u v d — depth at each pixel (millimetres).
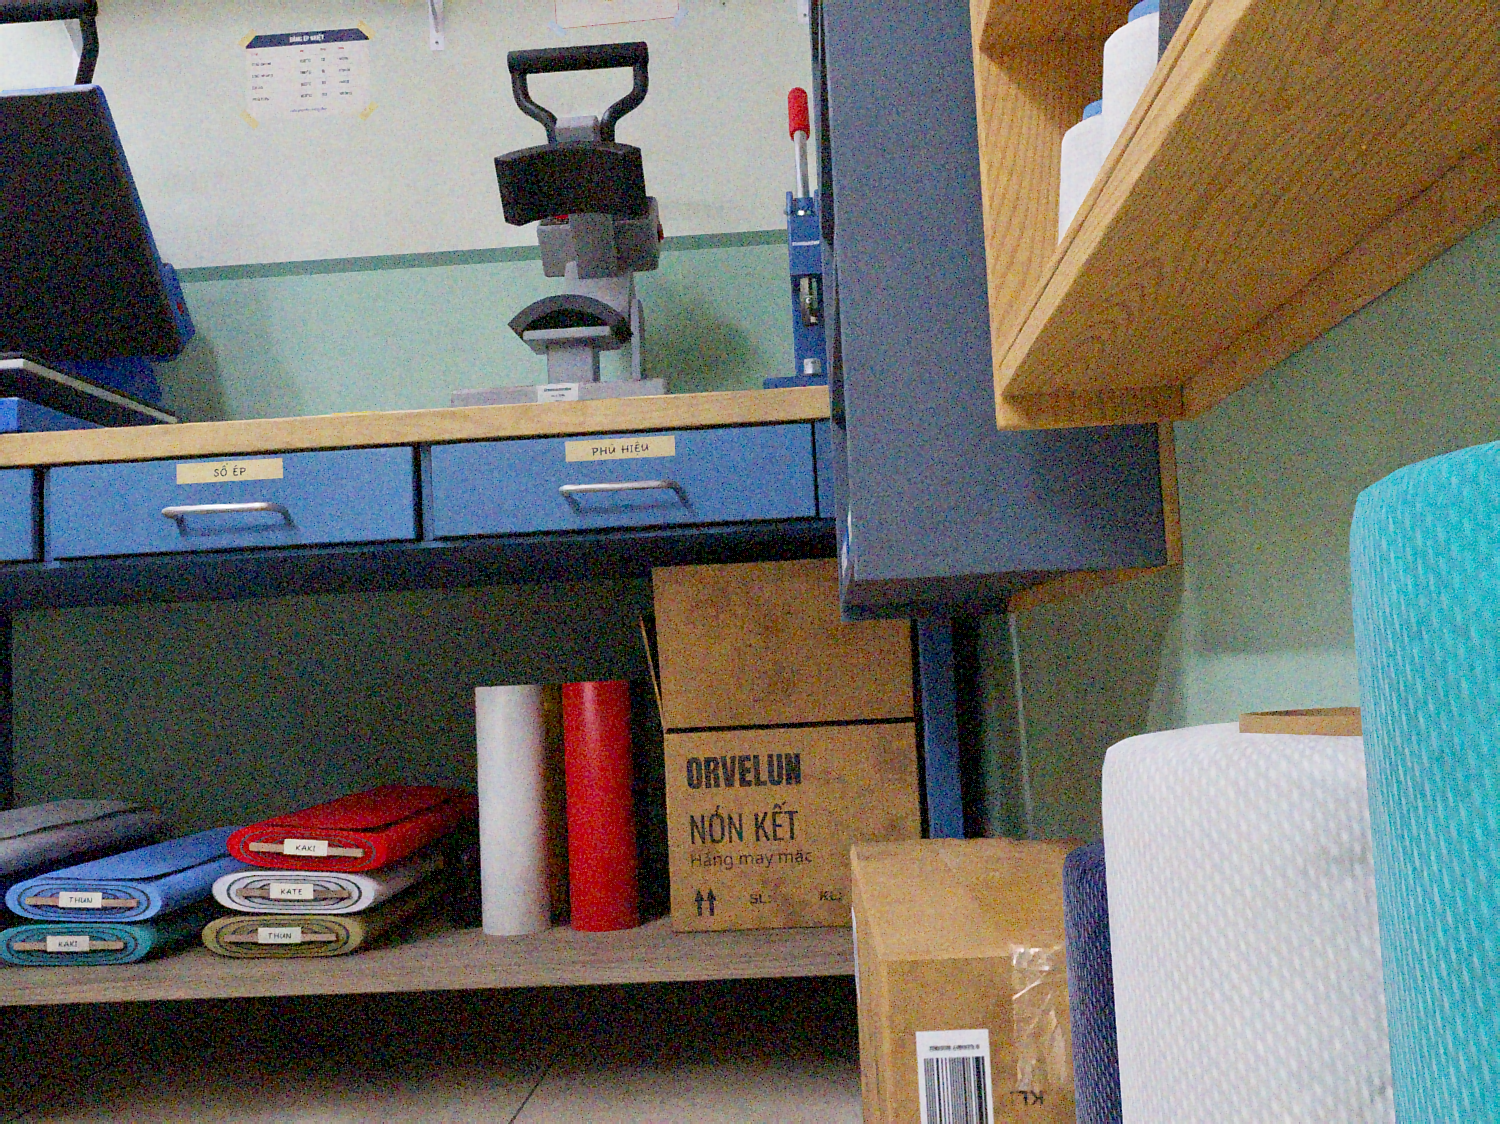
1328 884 240
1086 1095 394
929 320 748
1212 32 310
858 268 752
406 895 1757
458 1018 1970
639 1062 1700
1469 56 313
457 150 2261
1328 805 240
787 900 1612
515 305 2234
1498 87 332
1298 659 562
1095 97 697
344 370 2242
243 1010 2086
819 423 1490
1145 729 839
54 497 1530
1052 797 1207
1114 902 285
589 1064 1701
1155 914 266
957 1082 587
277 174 2275
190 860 1754
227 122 2288
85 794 2211
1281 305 535
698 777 1628
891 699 1617
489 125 2261
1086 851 411
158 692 2217
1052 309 529
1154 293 506
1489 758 147
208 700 2211
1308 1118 240
